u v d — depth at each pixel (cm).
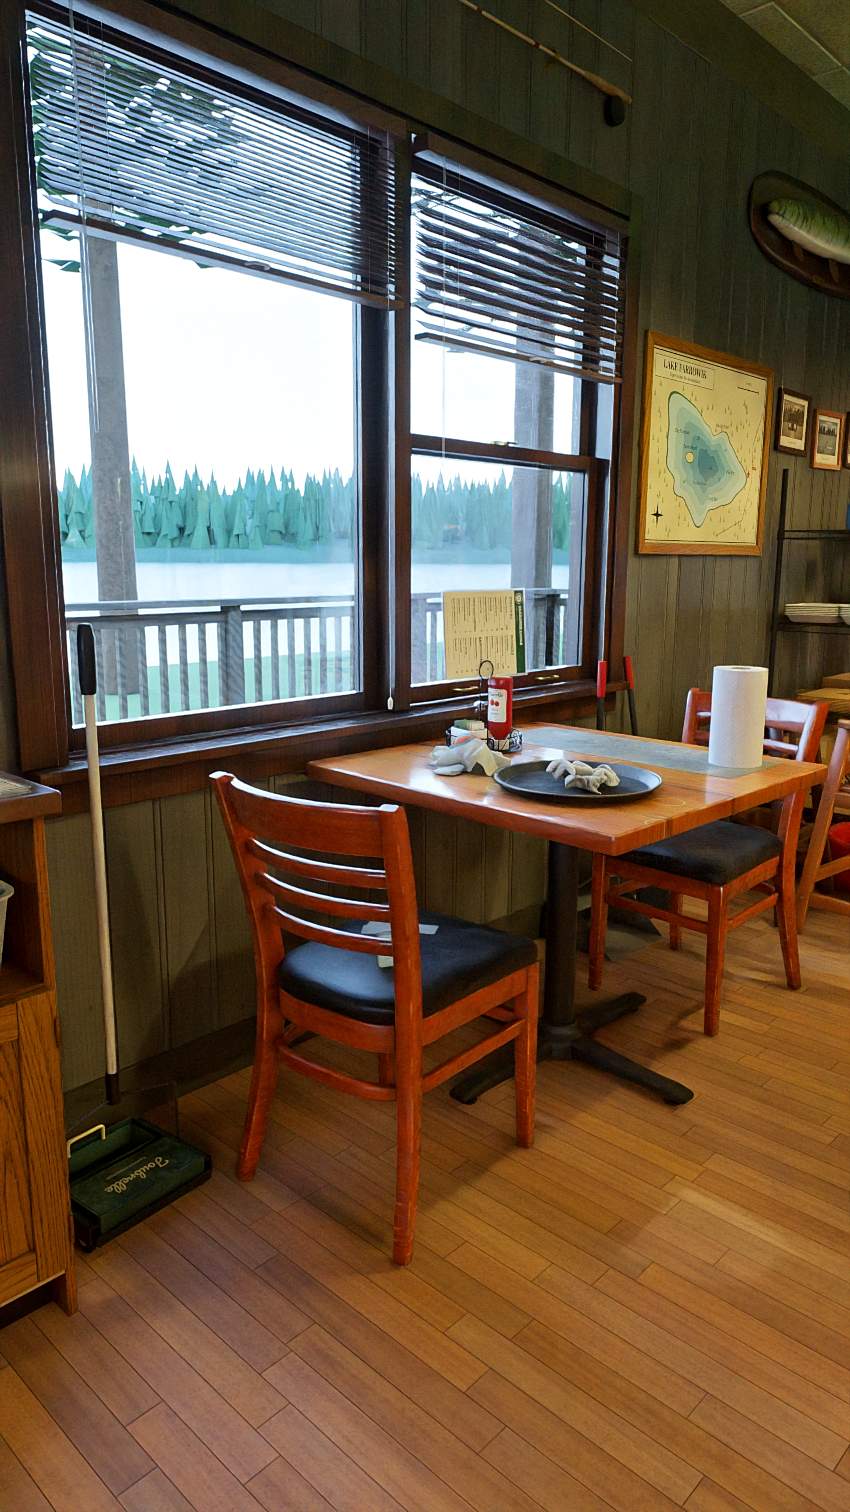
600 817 189.4
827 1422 145.4
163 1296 169.2
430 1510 131.6
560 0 275.2
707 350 353.4
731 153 350.4
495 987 195.1
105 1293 169.8
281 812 167.9
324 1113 224.9
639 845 182.7
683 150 328.6
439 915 216.1
